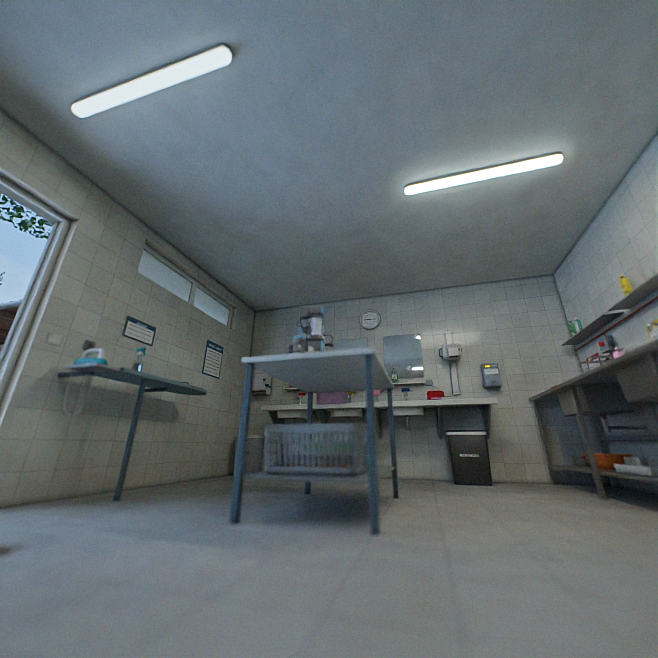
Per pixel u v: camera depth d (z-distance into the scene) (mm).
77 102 2003
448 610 724
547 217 3023
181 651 575
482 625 663
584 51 1756
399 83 1915
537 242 3392
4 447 1923
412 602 760
